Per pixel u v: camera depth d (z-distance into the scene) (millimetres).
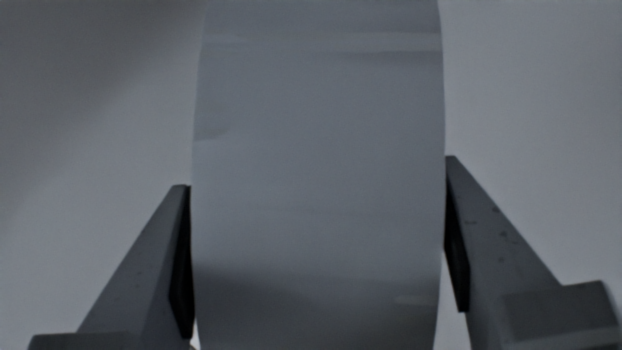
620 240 437
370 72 130
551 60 407
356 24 134
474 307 123
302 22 134
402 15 135
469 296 128
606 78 411
